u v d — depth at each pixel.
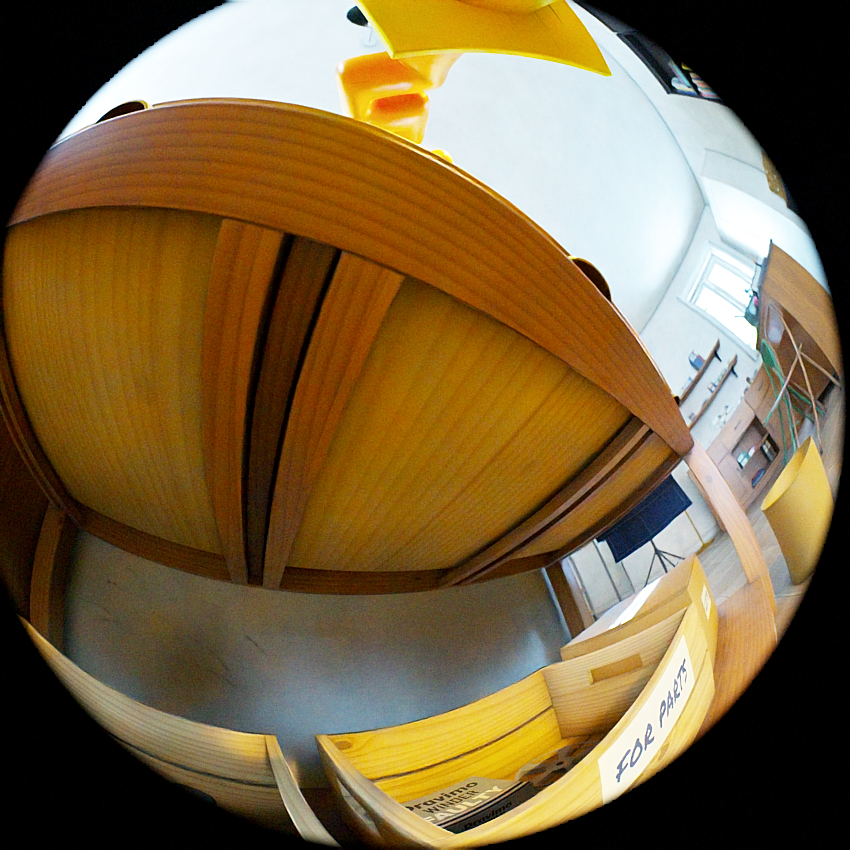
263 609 0.397
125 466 0.184
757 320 0.732
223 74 0.496
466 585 0.585
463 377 0.195
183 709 0.134
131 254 0.086
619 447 0.289
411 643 0.466
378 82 0.192
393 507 0.295
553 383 0.217
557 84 0.841
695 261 1.790
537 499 0.370
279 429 0.186
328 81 0.845
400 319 0.158
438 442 0.236
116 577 0.243
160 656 0.195
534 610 0.644
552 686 0.254
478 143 1.327
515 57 0.696
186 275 0.109
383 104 0.265
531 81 0.872
